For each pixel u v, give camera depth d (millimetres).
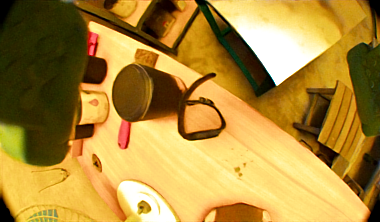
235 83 1037
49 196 236
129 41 291
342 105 389
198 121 229
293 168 167
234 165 207
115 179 335
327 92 512
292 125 859
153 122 265
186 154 240
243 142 201
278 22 270
